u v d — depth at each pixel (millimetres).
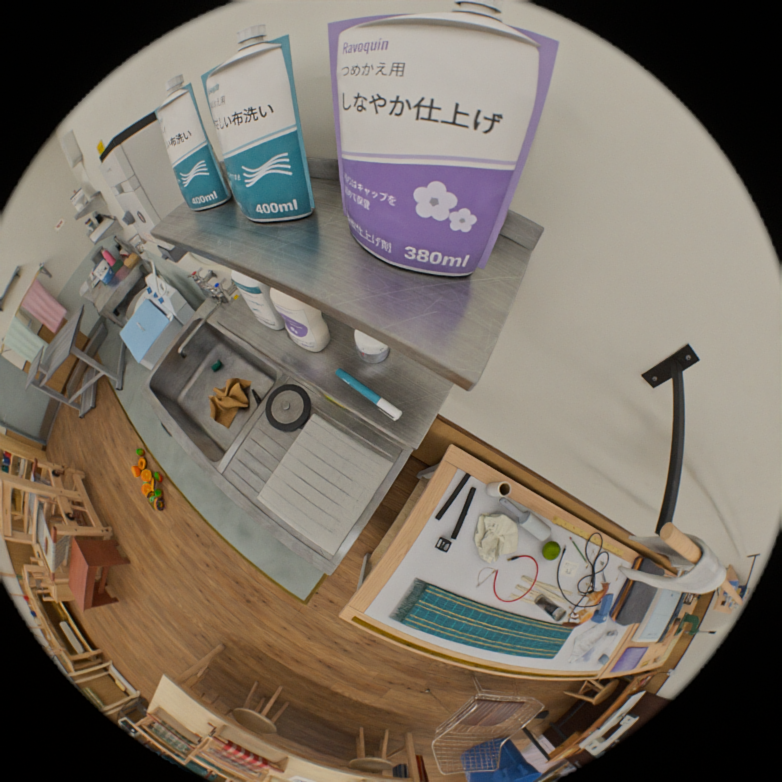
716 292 73
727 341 83
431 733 766
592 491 549
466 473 800
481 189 113
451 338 169
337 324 502
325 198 233
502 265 197
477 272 192
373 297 180
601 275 178
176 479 1514
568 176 123
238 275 364
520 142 79
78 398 1715
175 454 1578
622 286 168
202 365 1218
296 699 931
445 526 753
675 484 116
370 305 178
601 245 154
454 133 85
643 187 78
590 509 636
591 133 74
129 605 1033
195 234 224
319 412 884
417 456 1474
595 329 232
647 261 127
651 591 496
